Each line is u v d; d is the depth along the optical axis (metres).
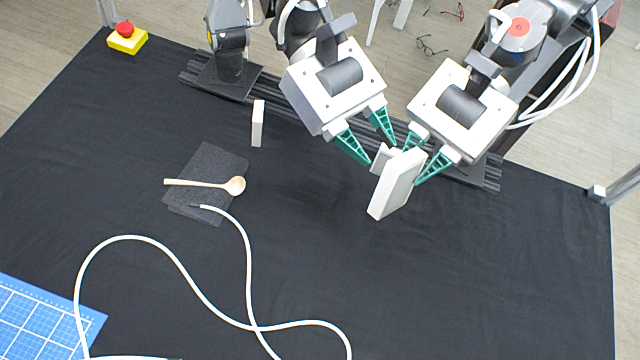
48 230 0.831
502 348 0.853
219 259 0.856
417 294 0.883
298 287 0.852
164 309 0.793
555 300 0.923
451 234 0.965
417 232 0.954
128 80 1.041
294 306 0.832
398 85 2.178
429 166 0.569
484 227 0.988
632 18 2.843
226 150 0.984
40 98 0.977
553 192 1.070
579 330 0.896
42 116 0.955
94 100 0.997
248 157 0.984
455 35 2.447
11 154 0.898
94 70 1.040
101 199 0.880
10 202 0.846
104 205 0.874
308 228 0.919
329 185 0.980
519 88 0.866
